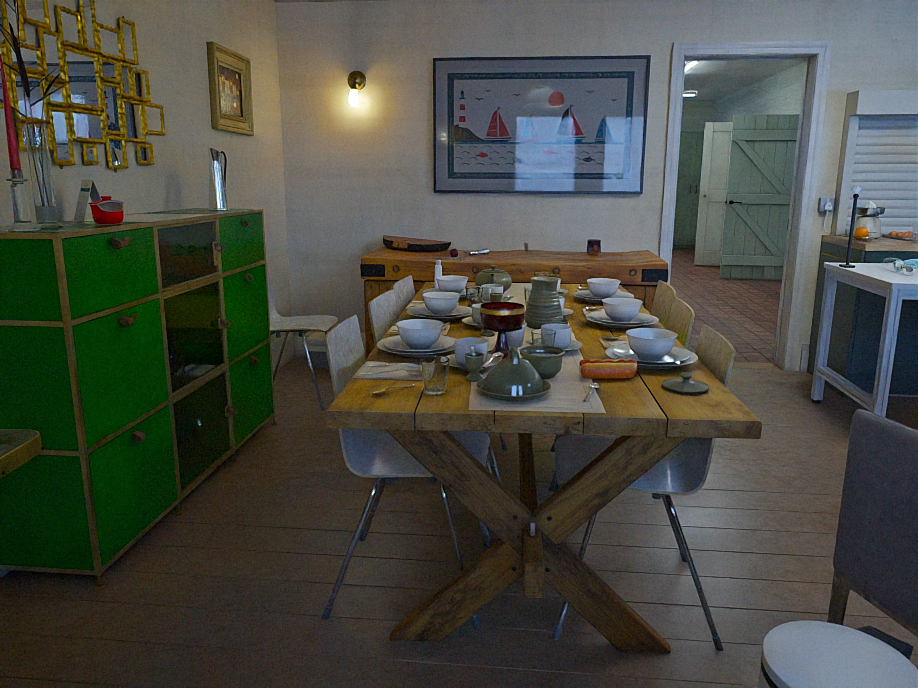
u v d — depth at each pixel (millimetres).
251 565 2338
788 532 2571
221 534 2539
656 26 4332
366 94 4592
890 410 3921
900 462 1563
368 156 4679
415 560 2373
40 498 2144
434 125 4558
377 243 4803
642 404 1625
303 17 4525
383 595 2175
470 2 4406
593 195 4592
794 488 2934
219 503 2777
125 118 2878
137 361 2362
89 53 2632
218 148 3772
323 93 4618
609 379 1824
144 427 2415
